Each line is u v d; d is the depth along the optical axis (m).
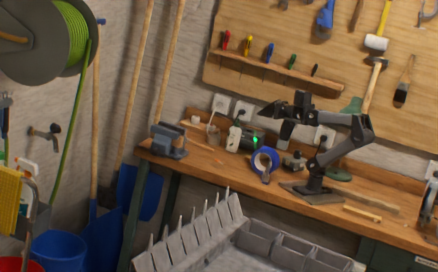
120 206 3.806
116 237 3.739
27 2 2.450
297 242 2.199
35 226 2.544
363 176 3.414
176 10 3.572
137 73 3.625
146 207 3.768
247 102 3.534
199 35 3.559
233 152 3.318
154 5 3.601
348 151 2.888
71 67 2.688
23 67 2.511
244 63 3.470
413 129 3.276
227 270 2.028
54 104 3.210
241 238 2.178
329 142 3.401
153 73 3.686
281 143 3.368
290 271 2.112
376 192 3.258
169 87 3.670
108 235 3.676
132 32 3.671
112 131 3.837
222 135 3.540
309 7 3.310
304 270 2.140
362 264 2.917
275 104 3.062
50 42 2.454
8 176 2.465
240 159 3.257
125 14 3.617
